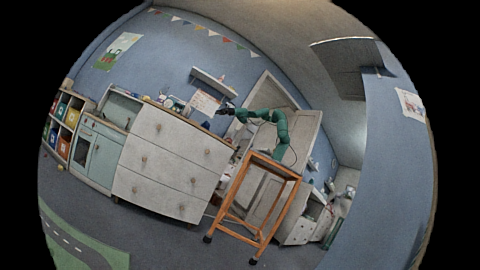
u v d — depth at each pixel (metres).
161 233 0.772
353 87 0.497
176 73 0.893
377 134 0.259
